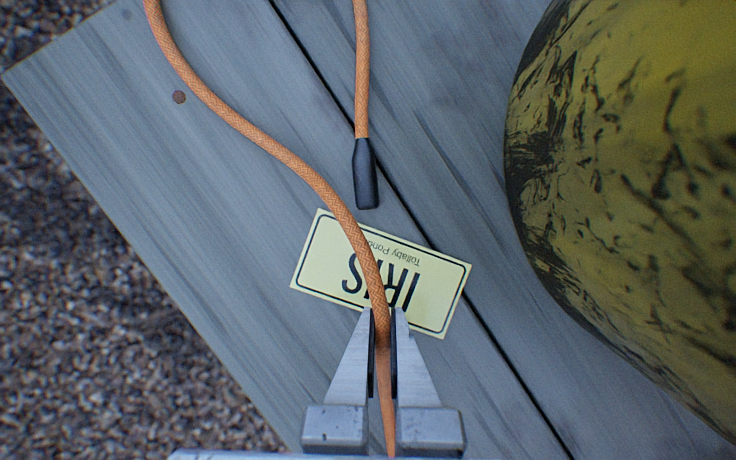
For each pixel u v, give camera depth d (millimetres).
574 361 189
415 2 167
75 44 157
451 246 178
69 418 1003
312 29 165
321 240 170
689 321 77
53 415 1001
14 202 946
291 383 177
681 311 78
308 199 171
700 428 199
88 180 162
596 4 96
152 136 162
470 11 170
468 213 178
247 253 170
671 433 198
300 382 177
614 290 104
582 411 192
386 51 168
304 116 167
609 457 196
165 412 1026
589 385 191
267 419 178
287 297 174
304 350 176
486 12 171
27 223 954
